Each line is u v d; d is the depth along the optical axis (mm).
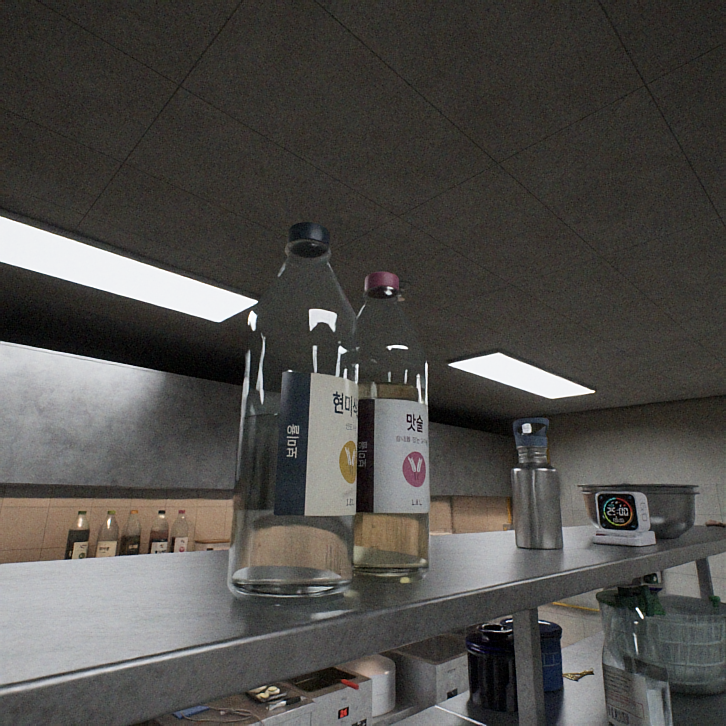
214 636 257
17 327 2205
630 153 1038
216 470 2227
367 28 772
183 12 751
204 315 1944
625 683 766
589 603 3694
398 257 1504
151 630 266
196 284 1659
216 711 2353
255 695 2487
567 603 3808
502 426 4523
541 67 836
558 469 4065
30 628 266
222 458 2258
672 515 971
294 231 438
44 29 782
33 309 1984
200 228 1359
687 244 1400
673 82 861
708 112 926
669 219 1278
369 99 909
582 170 1094
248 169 1110
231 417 2328
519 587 451
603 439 3853
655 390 3231
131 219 1320
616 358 2525
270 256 1511
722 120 945
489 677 894
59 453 1806
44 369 1821
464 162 1075
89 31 784
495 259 1506
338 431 371
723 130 970
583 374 2855
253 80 872
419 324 2080
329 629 296
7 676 197
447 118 951
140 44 806
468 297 1793
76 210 1283
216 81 875
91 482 1863
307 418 360
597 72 844
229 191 1191
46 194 1216
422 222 1311
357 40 792
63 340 2382
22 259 1501
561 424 4122
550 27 765
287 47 807
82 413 1884
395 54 816
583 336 2196
